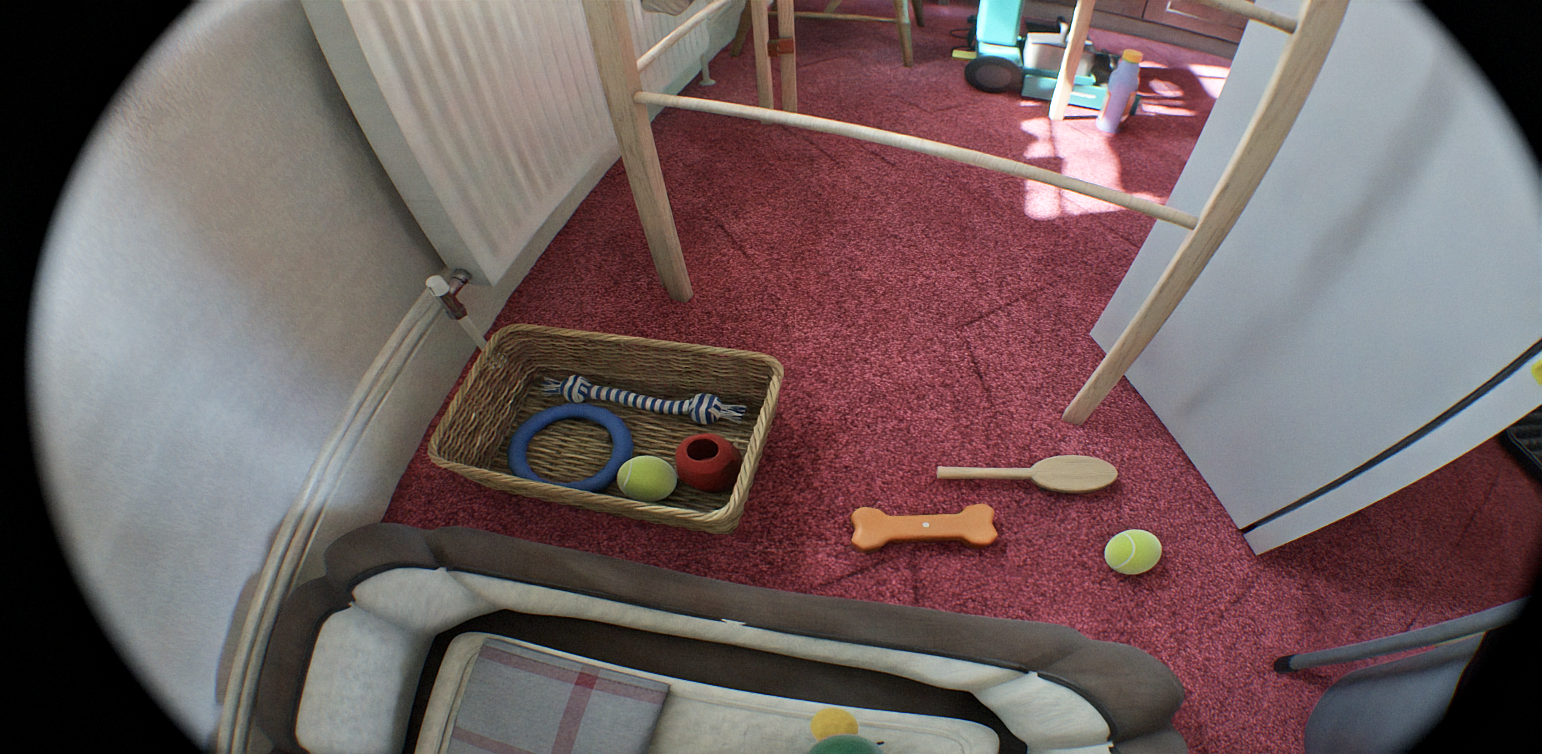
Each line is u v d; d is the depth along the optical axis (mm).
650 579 633
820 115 1318
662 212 796
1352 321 469
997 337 931
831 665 628
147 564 374
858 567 727
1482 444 773
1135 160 1234
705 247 1053
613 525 760
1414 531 692
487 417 786
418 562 539
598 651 634
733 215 1103
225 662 450
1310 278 502
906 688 608
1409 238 373
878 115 1318
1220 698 585
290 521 586
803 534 754
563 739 482
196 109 352
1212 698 586
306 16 418
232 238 460
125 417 362
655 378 846
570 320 962
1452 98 263
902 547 741
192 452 449
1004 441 826
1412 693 381
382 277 709
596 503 684
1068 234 1072
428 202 656
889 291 987
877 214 1100
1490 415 334
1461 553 652
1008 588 703
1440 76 261
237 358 503
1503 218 271
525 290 1003
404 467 792
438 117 599
